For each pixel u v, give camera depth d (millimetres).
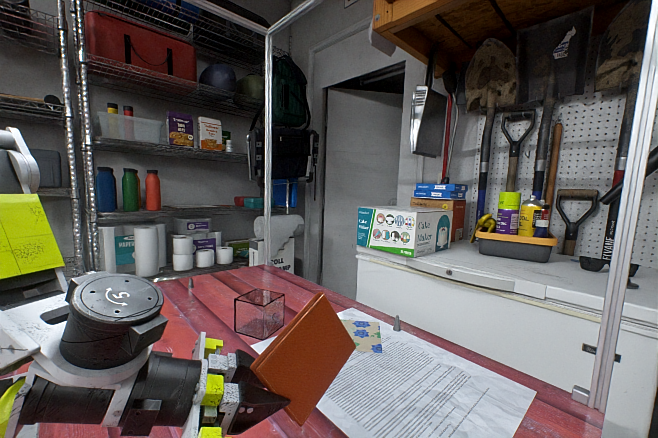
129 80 1687
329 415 403
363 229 1137
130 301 213
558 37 1132
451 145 1499
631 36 998
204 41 1957
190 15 1680
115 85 1768
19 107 1400
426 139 1380
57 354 200
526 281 761
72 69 1655
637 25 976
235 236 2466
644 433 623
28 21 1360
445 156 1570
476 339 869
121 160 1860
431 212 1025
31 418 202
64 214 1701
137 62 1546
